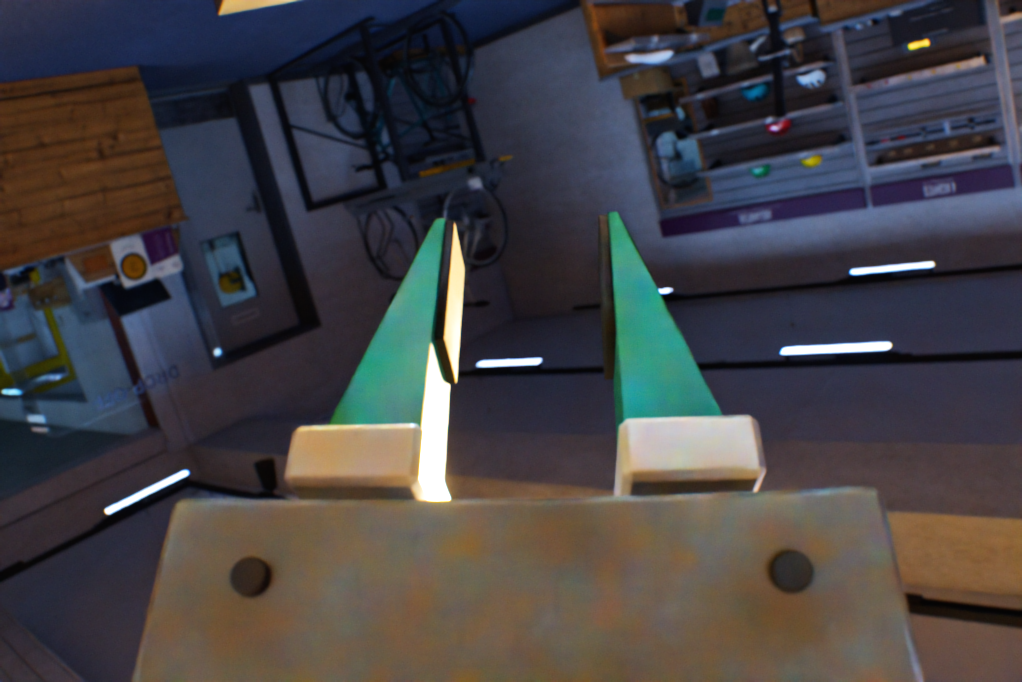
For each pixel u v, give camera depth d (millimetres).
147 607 3539
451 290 163
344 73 6766
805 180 5827
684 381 139
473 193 7884
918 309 4981
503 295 8200
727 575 107
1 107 4006
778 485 2674
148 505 4322
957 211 5220
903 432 3359
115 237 4475
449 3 5258
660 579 108
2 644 3055
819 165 5716
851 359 3588
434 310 153
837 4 4851
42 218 4169
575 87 6871
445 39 5942
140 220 4613
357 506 118
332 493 131
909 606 1819
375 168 6956
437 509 117
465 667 103
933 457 2534
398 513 117
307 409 6359
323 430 133
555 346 6677
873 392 3886
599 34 2924
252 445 5064
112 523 4156
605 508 115
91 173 4388
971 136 4965
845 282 5023
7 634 3143
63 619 3713
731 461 124
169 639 107
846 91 5428
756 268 6381
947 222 5290
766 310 5992
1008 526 2072
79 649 3348
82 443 6134
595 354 6081
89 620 3633
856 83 5332
